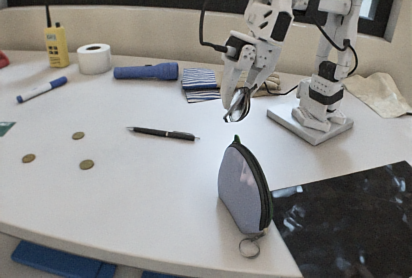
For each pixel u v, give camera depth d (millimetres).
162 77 675
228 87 352
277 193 403
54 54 671
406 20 775
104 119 506
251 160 310
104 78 663
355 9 415
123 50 842
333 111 551
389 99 742
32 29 790
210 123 544
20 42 812
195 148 471
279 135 541
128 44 832
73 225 301
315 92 500
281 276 298
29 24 780
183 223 337
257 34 327
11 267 737
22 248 782
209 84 648
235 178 325
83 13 773
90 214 321
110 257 294
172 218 341
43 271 765
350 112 673
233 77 347
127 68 658
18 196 316
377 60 847
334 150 522
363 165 493
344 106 697
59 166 380
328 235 350
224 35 819
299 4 331
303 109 570
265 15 322
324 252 326
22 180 341
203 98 620
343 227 364
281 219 363
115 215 328
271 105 645
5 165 357
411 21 775
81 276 764
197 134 507
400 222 381
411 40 807
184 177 407
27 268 755
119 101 572
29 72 651
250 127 551
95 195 348
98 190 357
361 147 544
